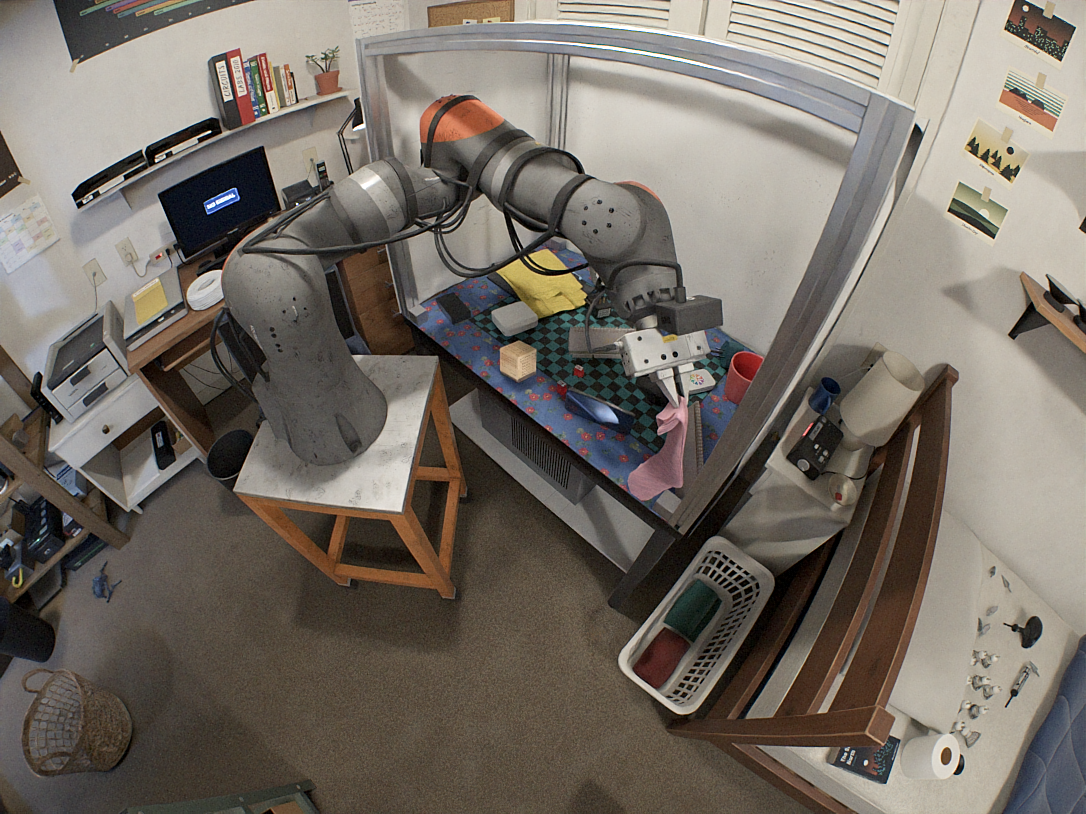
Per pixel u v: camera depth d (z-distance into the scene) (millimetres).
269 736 913
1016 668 550
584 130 1055
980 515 853
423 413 889
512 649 1201
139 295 1073
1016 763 381
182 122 1015
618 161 1046
